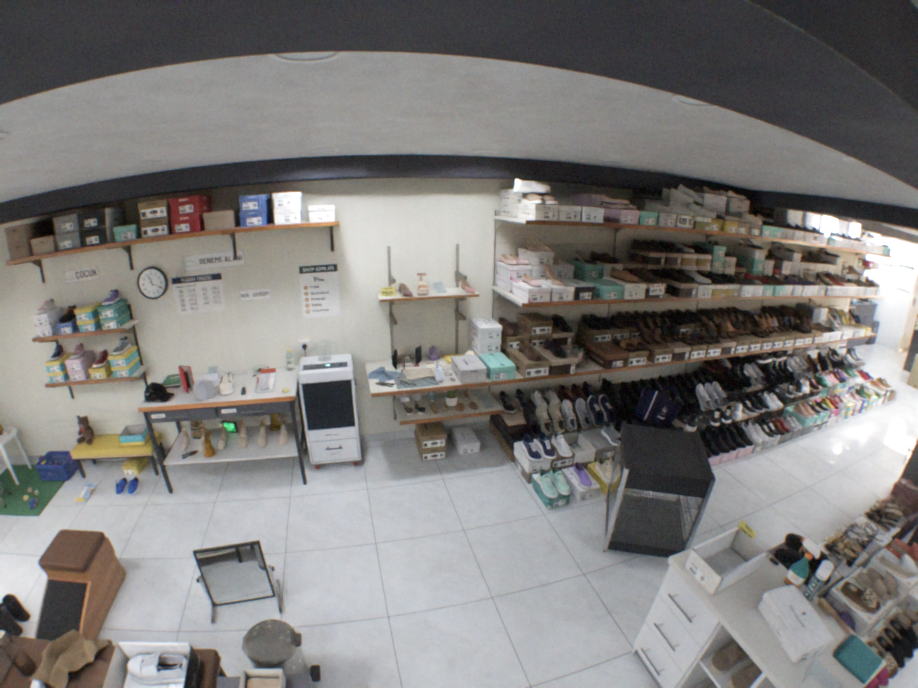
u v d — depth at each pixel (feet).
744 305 14.437
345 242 10.629
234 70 2.593
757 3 0.707
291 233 10.239
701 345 11.804
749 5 0.717
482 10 1.011
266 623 5.432
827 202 8.913
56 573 5.746
